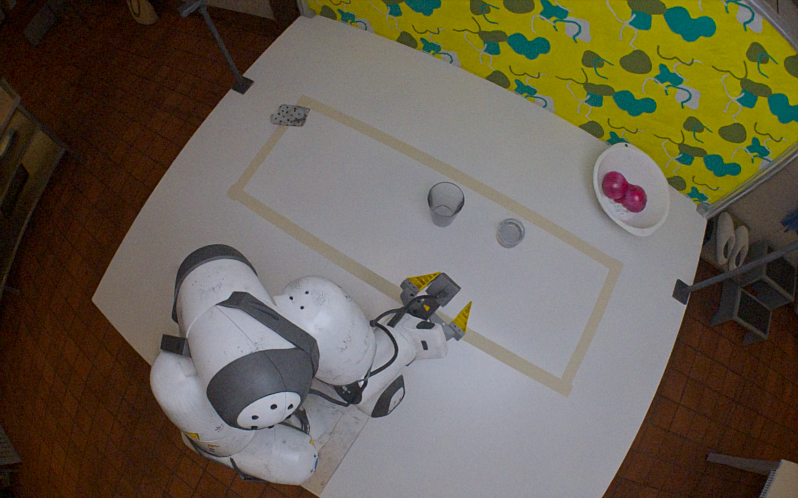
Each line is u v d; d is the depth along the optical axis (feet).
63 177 6.941
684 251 3.377
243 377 1.033
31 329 5.828
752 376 5.378
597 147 3.719
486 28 3.306
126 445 5.250
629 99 3.040
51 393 5.424
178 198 3.619
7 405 5.149
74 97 7.726
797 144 1.913
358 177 3.637
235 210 3.564
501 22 3.142
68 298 6.070
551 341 3.173
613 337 3.161
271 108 3.900
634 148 3.333
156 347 3.174
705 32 1.944
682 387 5.471
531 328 3.211
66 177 6.935
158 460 5.213
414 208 3.540
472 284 3.332
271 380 1.062
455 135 3.757
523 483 2.810
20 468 4.592
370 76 3.991
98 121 7.361
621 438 2.879
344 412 2.993
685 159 3.153
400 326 2.262
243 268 1.361
